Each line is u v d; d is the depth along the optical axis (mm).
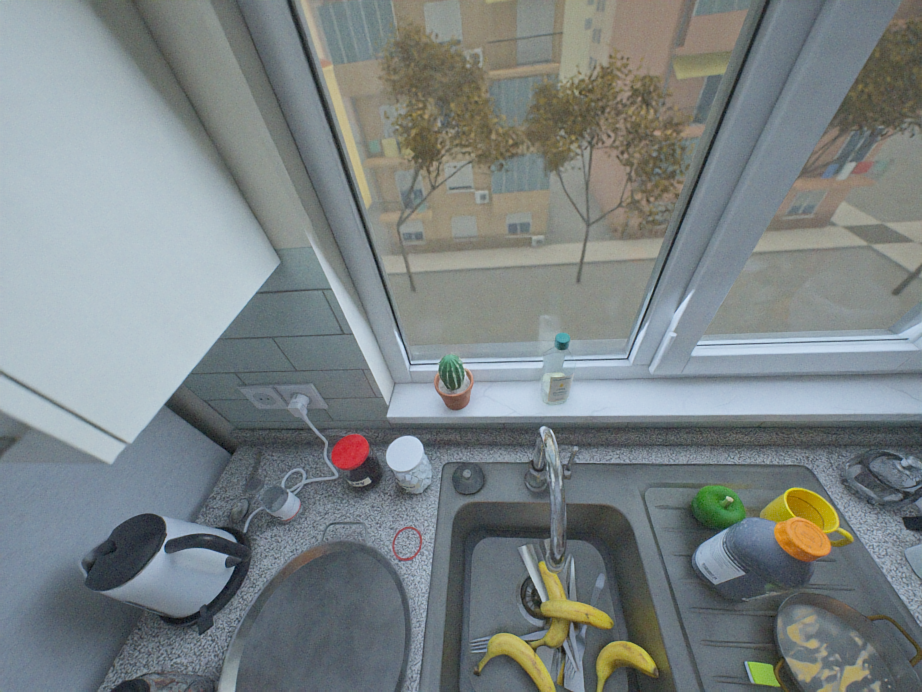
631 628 685
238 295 419
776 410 680
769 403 693
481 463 819
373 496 793
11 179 225
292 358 676
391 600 646
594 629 721
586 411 724
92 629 634
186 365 347
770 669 523
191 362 353
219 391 782
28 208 233
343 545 713
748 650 552
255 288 449
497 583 796
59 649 587
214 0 324
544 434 540
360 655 594
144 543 554
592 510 750
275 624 638
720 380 744
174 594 589
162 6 307
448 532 719
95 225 272
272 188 425
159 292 322
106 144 281
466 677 683
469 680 682
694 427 782
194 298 358
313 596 663
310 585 677
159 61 328
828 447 764
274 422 878
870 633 537
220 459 932
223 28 334
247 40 367
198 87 351
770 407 686
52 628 579
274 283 538
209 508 814
